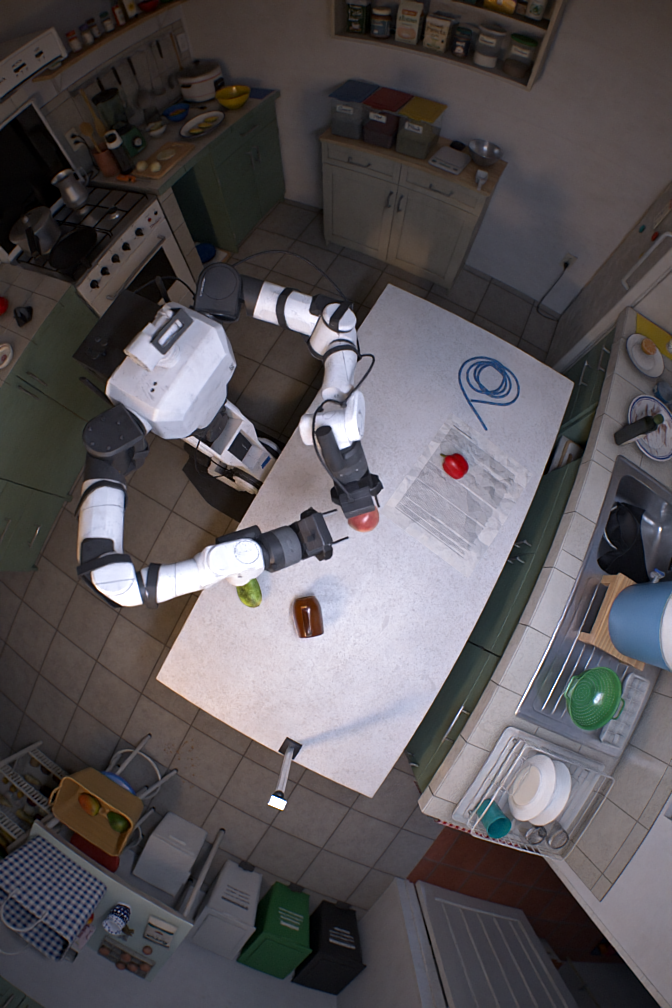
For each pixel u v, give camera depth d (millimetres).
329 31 1081
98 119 1229
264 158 1868
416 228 1825
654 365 1175
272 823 1789
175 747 1865
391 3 859
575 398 1553
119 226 1377
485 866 1702
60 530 2057
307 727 1173
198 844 1644
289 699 1188
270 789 1823
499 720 1022
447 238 1789
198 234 2247
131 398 724
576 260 1757
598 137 1055
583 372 1478
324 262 2278
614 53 675
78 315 1459
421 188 1549
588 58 753
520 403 1317
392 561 1246
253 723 1178
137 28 992
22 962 750
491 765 998
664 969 368
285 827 1784
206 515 2048
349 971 1231
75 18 742
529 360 1343
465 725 1083
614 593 974
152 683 1921
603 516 1100
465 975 1023
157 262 1863
